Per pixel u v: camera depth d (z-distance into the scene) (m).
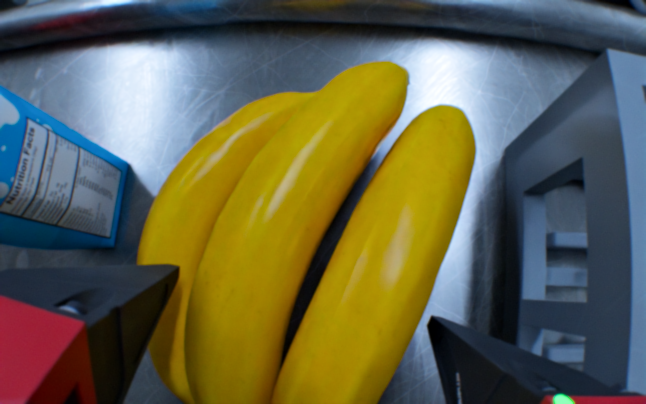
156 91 0.226
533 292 0.165
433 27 0.214
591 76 0.114
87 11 0.215
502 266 0.190
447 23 0.206
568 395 0.072
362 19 0.212
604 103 0.107
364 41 0.220
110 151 0.221
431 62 0.214
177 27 0.233
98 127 0.225
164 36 0.234
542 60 0.209
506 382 0.083
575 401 0.067
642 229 0.092
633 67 0.101
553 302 0.135
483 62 0.211
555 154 0.142
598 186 0.111
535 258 0.168
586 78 0.117
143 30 0.235
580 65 0.206
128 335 0.081
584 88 0.119
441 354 0.119
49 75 0.239
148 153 0.218
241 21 0.223
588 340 0.108
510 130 0.203
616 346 0.093
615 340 0.094
